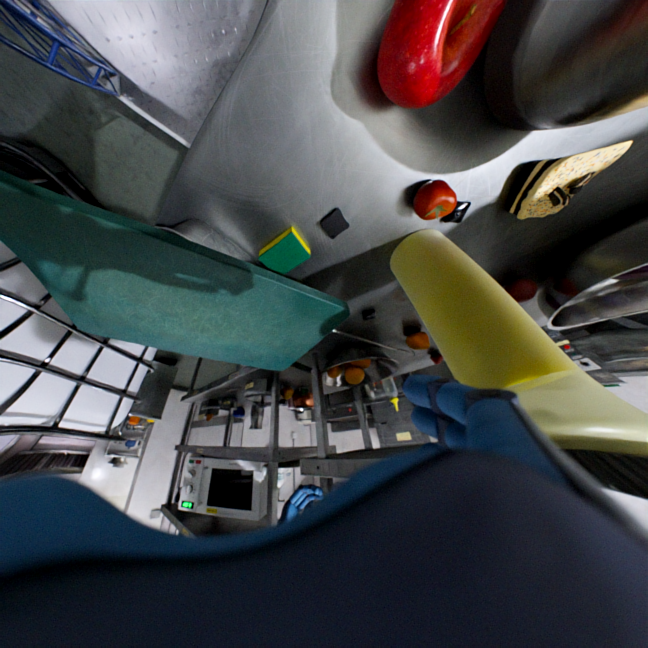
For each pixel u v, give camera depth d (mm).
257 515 660
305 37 124
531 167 191
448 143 187
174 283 215
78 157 679
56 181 661
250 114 168
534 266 346
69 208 131
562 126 128
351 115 172
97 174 749
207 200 239
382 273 363
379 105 163
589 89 103
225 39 400
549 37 101
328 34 122
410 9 89
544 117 125
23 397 500
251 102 160
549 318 343
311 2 111
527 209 211
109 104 564
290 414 3247
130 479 3412
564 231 272
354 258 332
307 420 2988
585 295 388
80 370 687
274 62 136
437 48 93
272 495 509
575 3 94
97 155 687
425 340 527
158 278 207
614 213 248
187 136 584
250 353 384
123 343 911
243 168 212
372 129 182
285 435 2934
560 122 124
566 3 96
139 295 228
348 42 126
